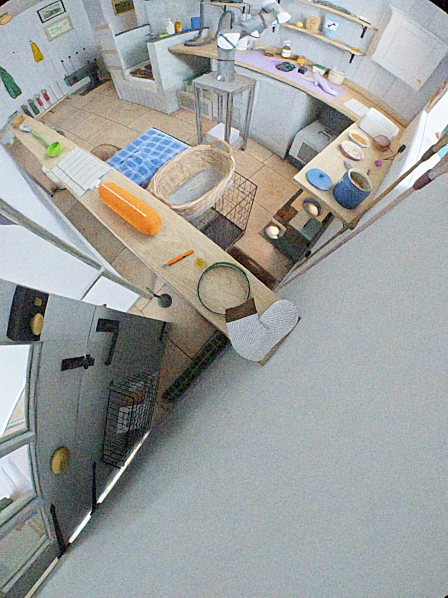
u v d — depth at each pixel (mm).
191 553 124
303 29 598
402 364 137
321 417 188
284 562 69
